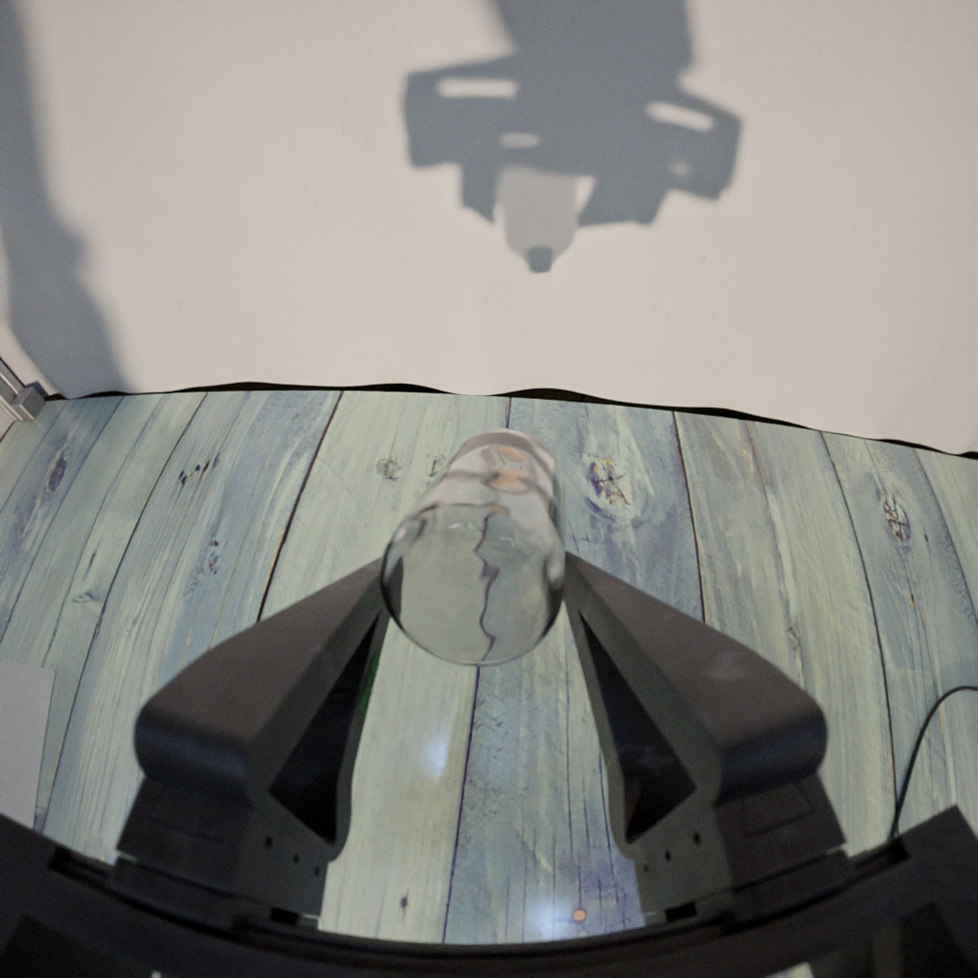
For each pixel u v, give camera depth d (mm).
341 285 298
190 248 265
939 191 142
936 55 89
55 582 273
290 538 299
